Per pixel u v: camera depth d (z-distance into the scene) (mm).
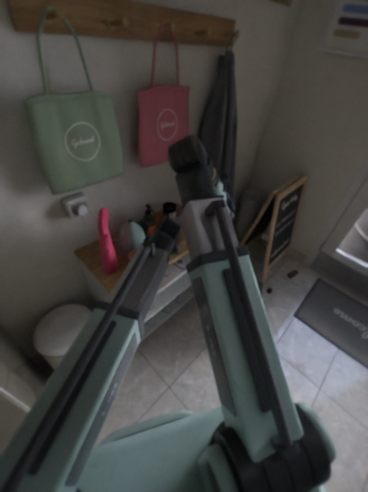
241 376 320
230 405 330
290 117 1635
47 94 651
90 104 739
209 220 379
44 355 1007
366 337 1604
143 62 862
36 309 1088
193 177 399
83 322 1088
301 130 1623
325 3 1270
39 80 675
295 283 1896
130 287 471
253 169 1998
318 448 315
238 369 321
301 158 1703
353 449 1157
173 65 956
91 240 1111
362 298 1854
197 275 374
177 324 1531
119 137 872
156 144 997
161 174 1223
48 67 675
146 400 1213
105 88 813
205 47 1023
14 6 555
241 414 308
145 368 1321
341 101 1408
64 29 644
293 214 1760
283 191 1440
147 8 765
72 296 1212
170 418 956
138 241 1016
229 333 331
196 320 1566
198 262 352
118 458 418
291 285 1876
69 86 735
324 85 1430
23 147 729
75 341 382
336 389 1349
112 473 404
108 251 889
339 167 1565
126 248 1016
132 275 449
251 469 291
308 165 1692
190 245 405
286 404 326
